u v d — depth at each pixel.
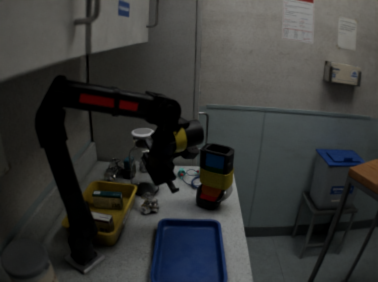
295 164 1.832
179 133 0.634
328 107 1.677
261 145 1.789
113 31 0.566
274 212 1.980
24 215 0.644
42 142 0.485
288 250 1.892
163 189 1.007
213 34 1.551
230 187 0.870
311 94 1.653
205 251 0.711
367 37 1.482
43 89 0.744
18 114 0.620
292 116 1.711
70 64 0.915
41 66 0.296
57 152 0.509
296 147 1.787
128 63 1.056
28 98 0.664
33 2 0.249
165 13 0.981
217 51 1.587
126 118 1.138
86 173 1.066
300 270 1.685
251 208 1.968
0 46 0.207
